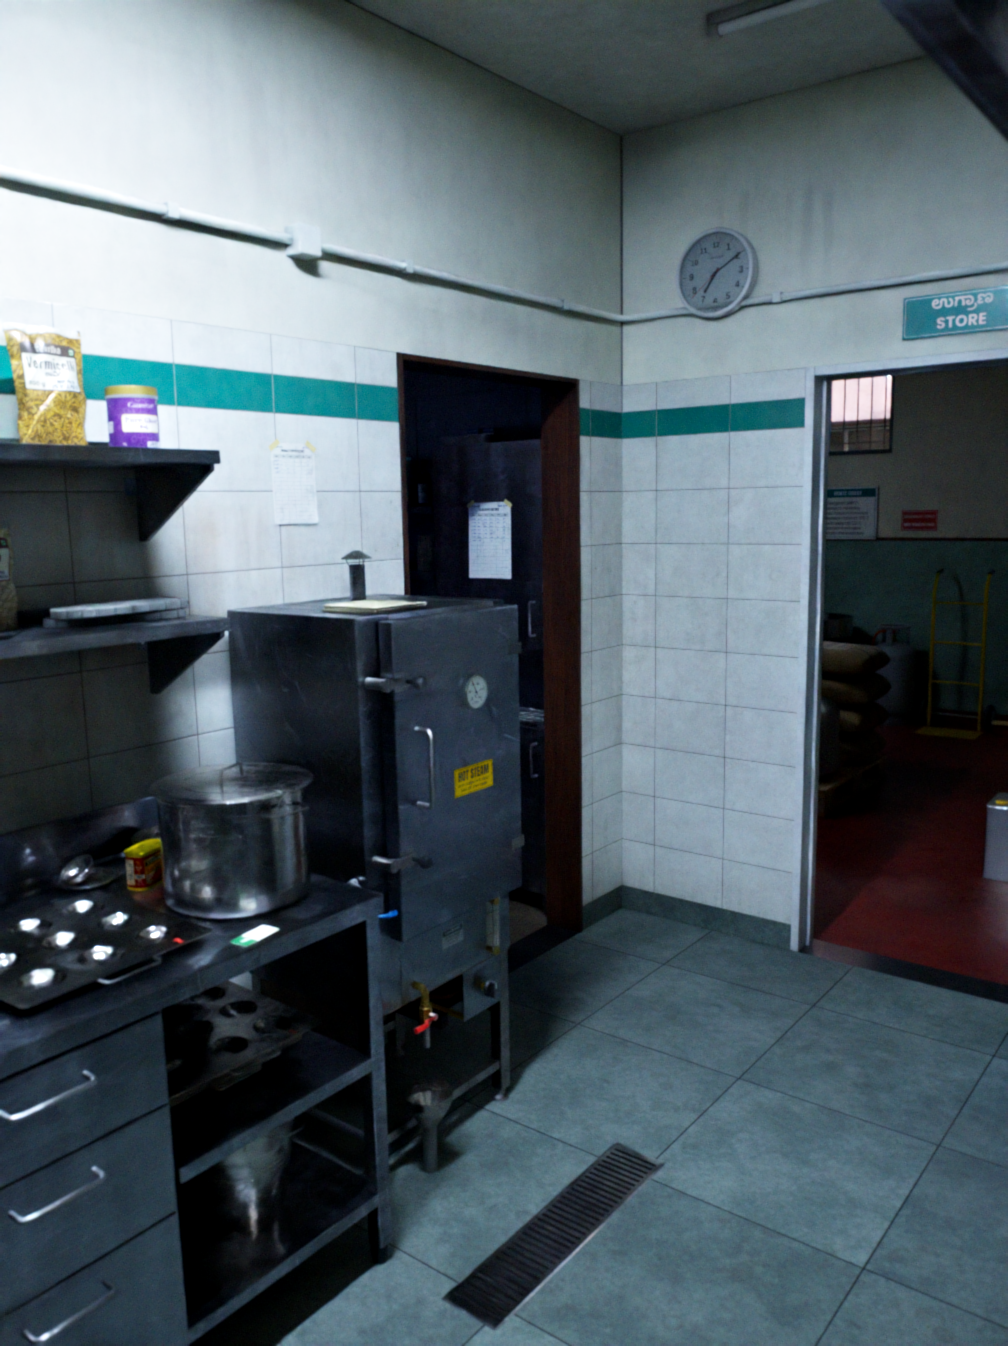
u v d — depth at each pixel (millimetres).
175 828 2056
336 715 2425
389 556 3126
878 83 3326
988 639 7638
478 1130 2828
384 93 2957
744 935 4043
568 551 3915
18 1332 1620
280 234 2676
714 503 3873
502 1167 2666
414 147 3068
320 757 2479
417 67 3049
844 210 3447
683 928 4156
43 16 2184
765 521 3761
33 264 2216
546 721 4088
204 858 2041
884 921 4182
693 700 4040
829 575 8301
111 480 2397
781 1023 3378
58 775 2356
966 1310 2154
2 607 2108
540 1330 2129
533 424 4320
